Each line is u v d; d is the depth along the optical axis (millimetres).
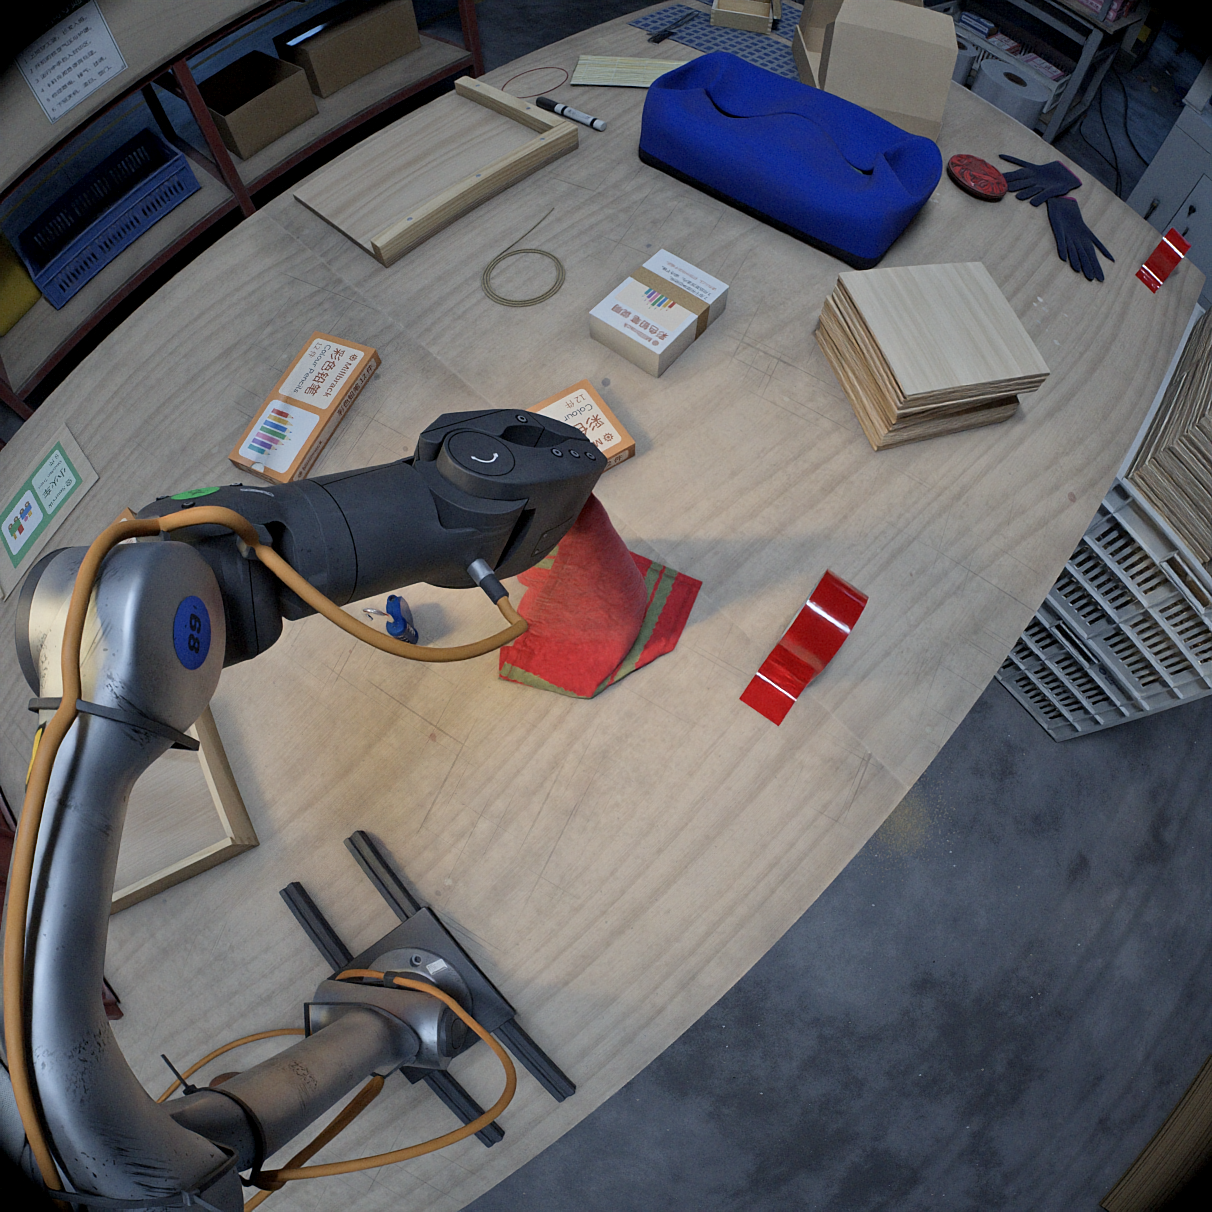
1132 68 2494
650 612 728
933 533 757
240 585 278
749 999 1279
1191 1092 1088
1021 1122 1148
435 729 697
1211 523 748
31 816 154
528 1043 588
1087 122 2203
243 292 874
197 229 1705
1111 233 937
